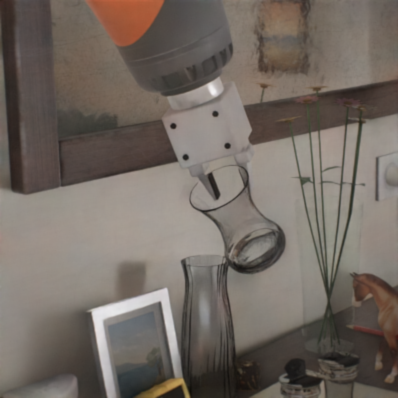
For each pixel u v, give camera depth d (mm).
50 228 1361
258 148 1682
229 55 969
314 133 1798
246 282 1697
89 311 1328
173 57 938
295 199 1776
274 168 1721
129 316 1374
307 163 1792
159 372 1402
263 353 1674
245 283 1695
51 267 1369
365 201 1950
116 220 1452
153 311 1404
